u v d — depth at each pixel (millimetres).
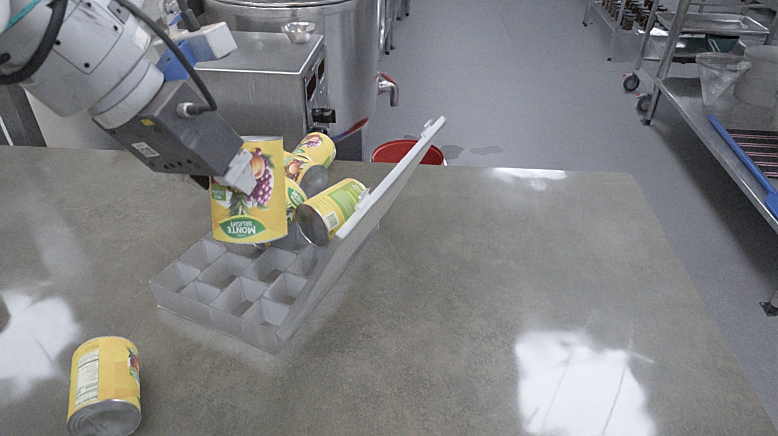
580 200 1061
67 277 866
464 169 1155
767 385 1652
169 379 708
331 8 1512
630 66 3908
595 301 833
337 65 1621
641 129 3076
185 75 478
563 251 932
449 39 4380
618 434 649
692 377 718
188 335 769
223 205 524
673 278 877
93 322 788
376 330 780
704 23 3185
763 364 1717
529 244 947
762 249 2194
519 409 676
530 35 4485
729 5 2871
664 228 2305
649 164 2751
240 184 494
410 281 866
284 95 1249
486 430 651
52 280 860
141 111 432
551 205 1046
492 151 2848
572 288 856
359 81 1713
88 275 871
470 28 4630
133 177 1117
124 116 430
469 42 4322
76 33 375
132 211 1017
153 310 809
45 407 672
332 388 698
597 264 904
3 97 1210
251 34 1436
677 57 3089
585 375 719
